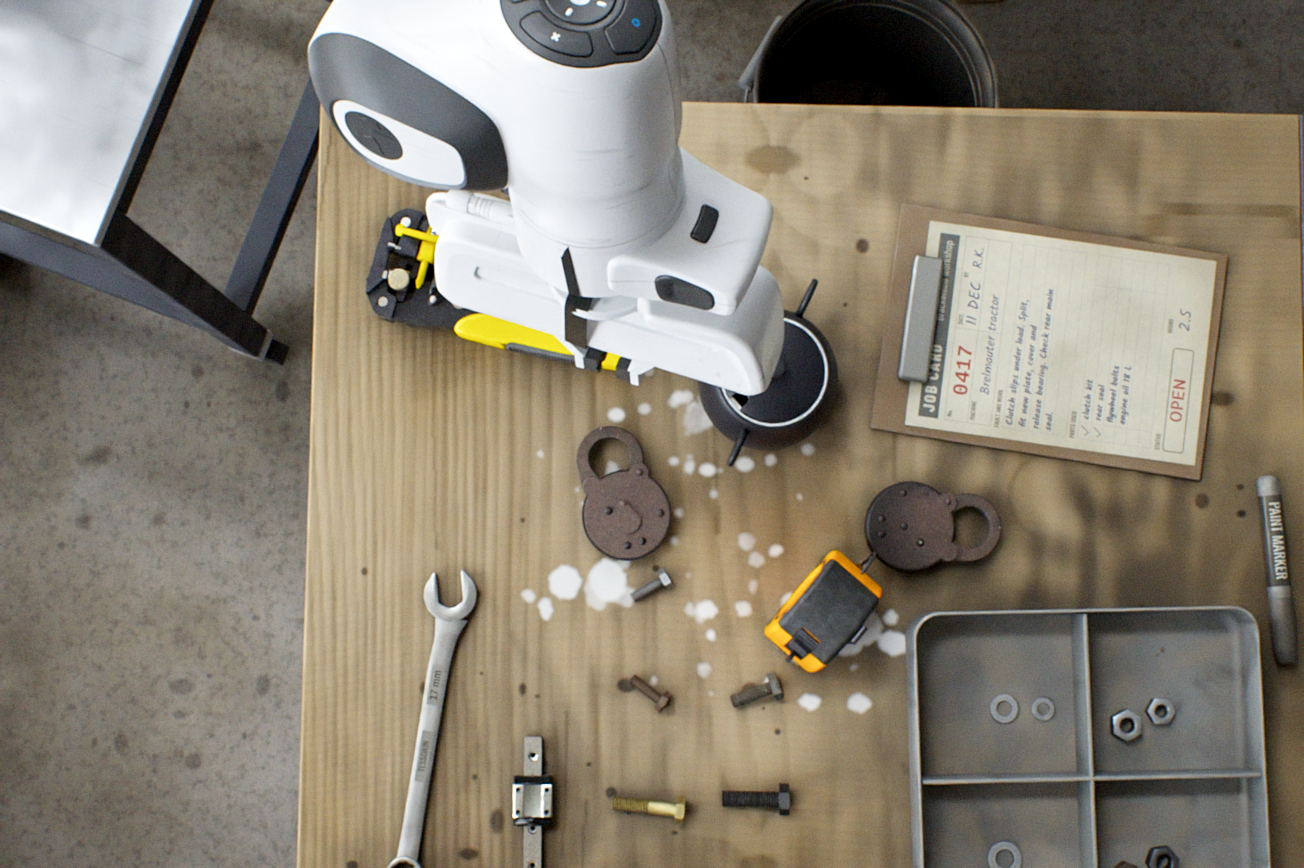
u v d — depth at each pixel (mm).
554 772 1183
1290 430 1215
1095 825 1152
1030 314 1213
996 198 1224
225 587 2032
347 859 1175
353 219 1213
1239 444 1213
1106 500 1208
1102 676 1193
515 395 1205
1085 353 1212
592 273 844
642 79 734
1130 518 1207
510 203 925
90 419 2046
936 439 1209
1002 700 1188
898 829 1185
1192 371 1212
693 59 2099
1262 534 1200
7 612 2024
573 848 1179
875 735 1190
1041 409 1207
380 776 1180
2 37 1352
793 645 1134
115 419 2046
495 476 1200
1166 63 2112
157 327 2057
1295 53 2116
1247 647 1180
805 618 1127
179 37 1356
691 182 853
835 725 1190
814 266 1217
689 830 1182
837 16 1923
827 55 2023
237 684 2023
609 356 1183
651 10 734
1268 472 1212
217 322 1754
